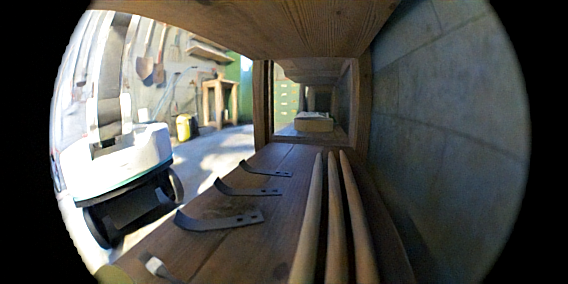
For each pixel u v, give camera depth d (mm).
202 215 263
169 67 1571
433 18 139
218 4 218
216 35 377
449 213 136
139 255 98
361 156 727
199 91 2316
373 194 345
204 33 343
